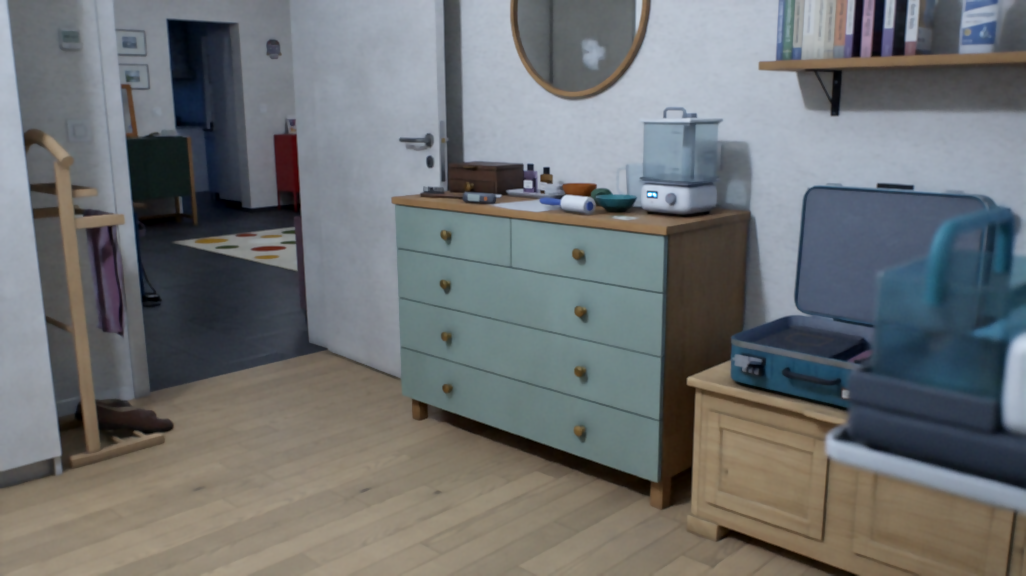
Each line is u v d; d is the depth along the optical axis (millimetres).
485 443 3162
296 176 9803
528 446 3132
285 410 3515
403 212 3192
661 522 2559
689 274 2543
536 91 3289
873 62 2211
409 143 3577
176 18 8969
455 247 3027
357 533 2505
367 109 3765
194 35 12107
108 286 3071
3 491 2787
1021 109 2195
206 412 3496
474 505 2676
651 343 2514
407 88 3533
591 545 2429
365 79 3743
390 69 3600
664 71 2893
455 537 2479
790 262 2691
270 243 7693
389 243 3790
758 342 2367
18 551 2410
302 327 4817
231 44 9632
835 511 2187
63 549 2421
